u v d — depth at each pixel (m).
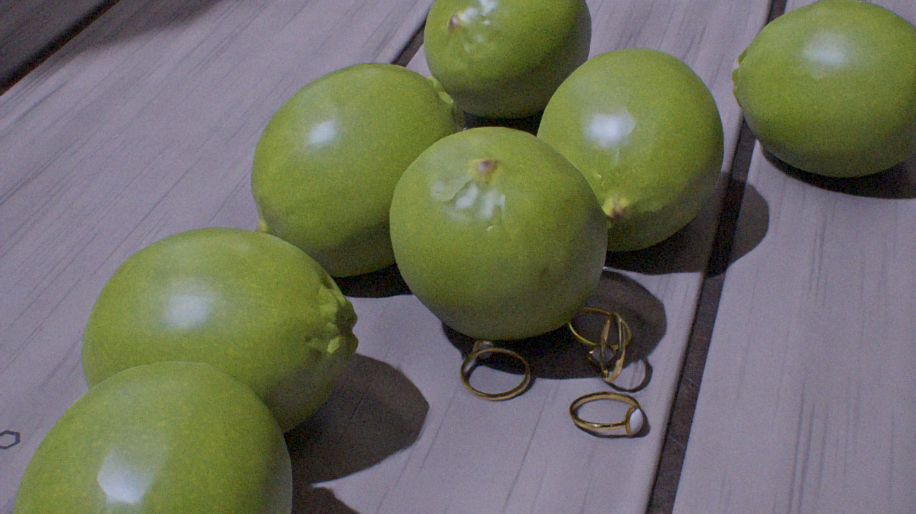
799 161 0.507
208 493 0.300
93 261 0.472
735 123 0.558
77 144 0.541
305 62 0.604
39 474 0.306
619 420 0.402
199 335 0.352
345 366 0.375
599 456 0.389
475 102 0.531
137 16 0.645
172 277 0.360
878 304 0.452
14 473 0.382
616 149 0.443
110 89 0.581
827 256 0.476
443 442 0.394
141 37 0.626
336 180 0.429
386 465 0.386
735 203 0.511
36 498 0.303
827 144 0.492
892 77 0.479
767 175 0.522
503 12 0.513
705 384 0.417
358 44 0.620
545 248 0.389
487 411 0.405
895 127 0.484
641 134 0.443
